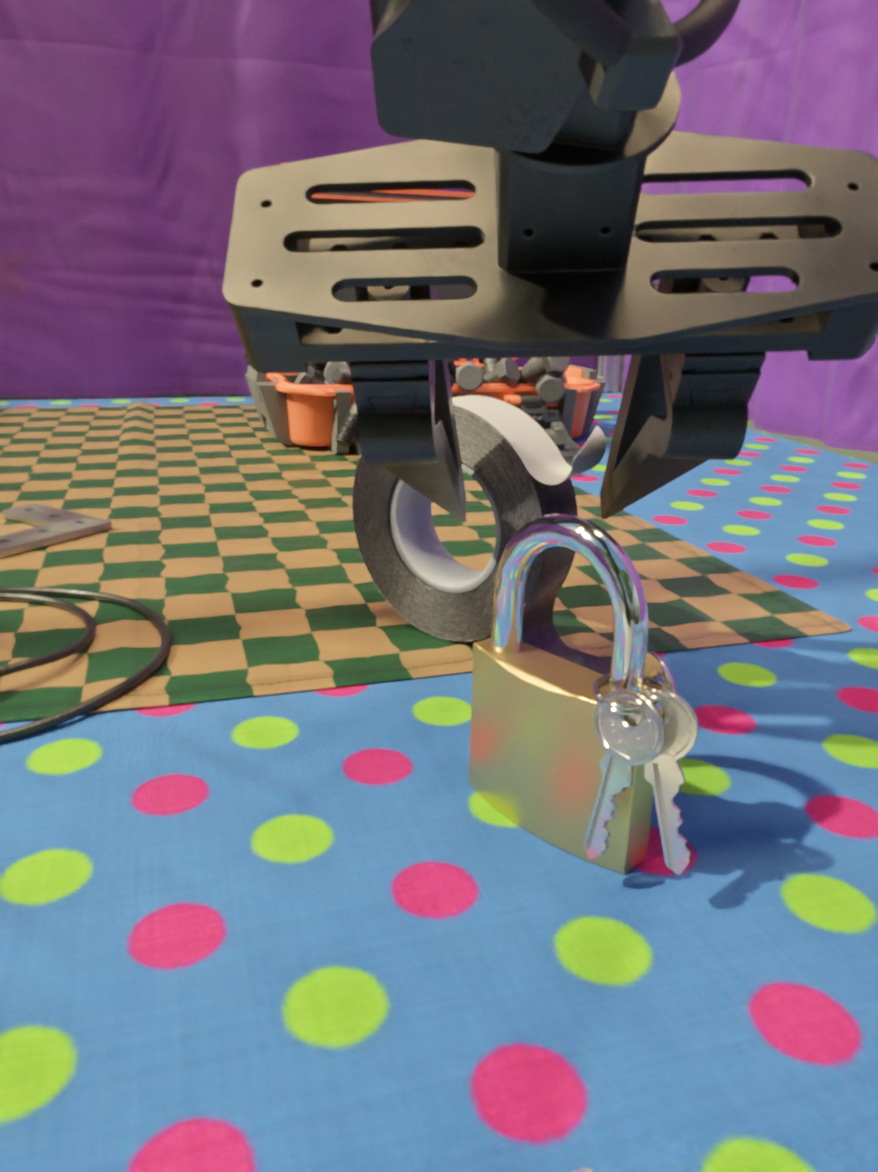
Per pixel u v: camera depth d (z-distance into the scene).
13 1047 0.155
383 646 0.321
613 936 0.185
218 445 0.668
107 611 0.346
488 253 0.204
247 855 0.207
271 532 0.454
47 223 0.840
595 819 0.194
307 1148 0.139
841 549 0.452
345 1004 0.166
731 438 0.232
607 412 0.878
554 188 0.181
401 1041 0.158
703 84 0.842
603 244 0.194
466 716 0.274
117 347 0.887
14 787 0.231
